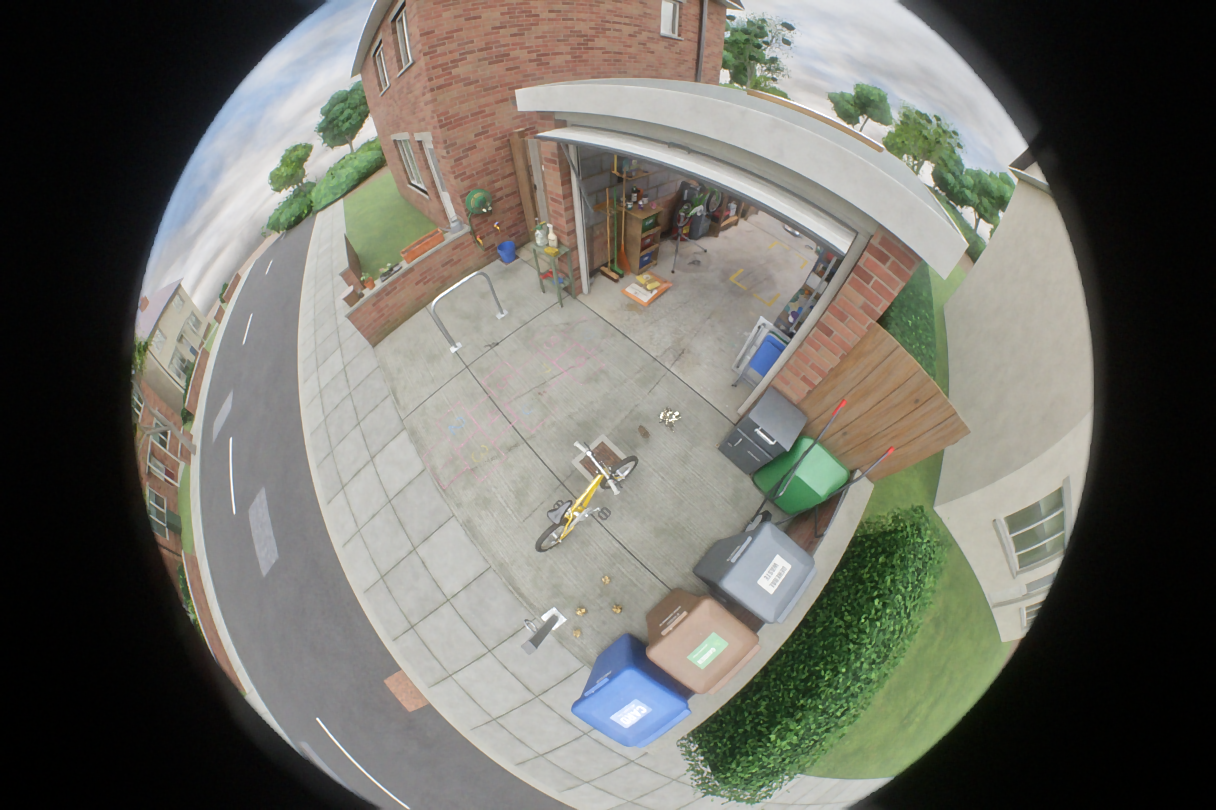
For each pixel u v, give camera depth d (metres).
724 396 2.981
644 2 1.651
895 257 0.861
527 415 2.891
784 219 1.027
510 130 2.731
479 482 2.550
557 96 1.424
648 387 3.038
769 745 0.554
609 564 2.218
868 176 0.673
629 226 3.326
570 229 2.839
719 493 2.499
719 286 3.809
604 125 1.660
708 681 0.993
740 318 3.520
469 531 2.318
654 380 3.078
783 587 1.235
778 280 3.944
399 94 2.052
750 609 1.214
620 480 2.541
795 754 0.445
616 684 1.018
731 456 2.549
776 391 2.077
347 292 2.648
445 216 4.156
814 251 4.435
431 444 2.720
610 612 2.007
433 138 2.366
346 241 4.058
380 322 3.263
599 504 2.475
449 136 2.268
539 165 2.923
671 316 3.515
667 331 3.398
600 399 2.975
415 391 3.029
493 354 3.260
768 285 3.870
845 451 1.855
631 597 2.072
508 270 4.008
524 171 3.111
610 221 3.385
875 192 0.695
